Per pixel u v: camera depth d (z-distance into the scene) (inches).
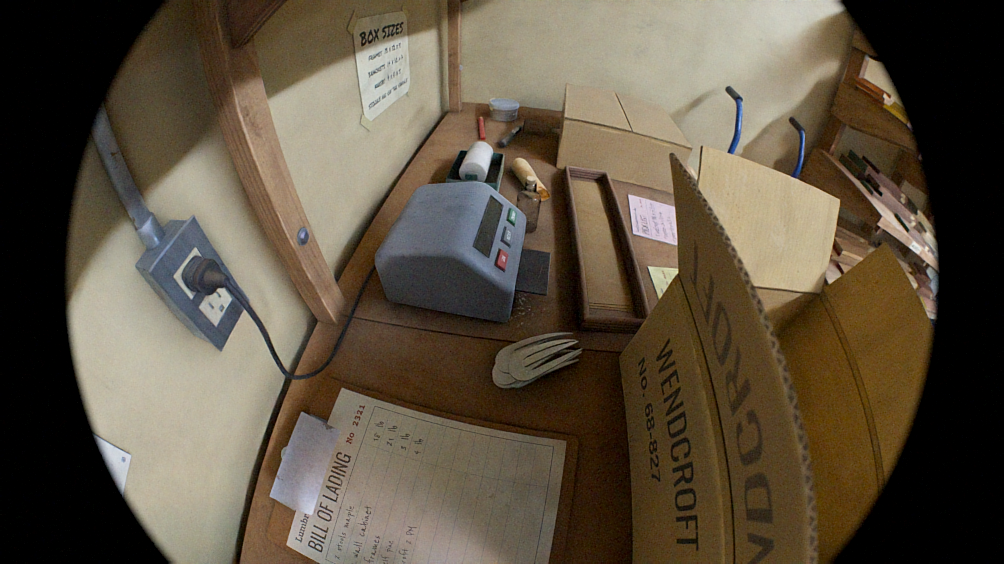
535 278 16.83
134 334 5.15
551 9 30.80
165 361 6.51
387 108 22.55
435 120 35.72
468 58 37.29
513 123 34.69
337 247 19.27
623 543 9.45
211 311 7.63
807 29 20.52
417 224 14.78
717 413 7.00
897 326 5.88
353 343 15.26
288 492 9.13
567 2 29.72
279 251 11.67
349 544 8.69
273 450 10.91
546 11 31.10
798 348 11.78
